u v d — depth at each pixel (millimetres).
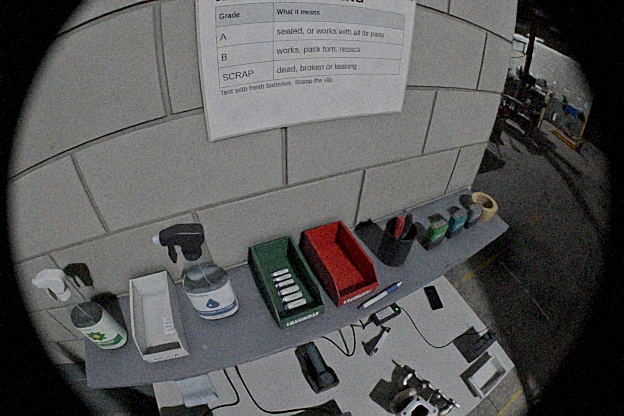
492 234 782
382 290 635
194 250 424
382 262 701
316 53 428
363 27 425
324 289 638
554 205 3226
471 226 806
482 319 1912
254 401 793
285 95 457
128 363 428
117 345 435
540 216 3000
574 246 2488
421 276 665
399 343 1001
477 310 1992
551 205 3222
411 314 1109
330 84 479
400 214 852
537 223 2882
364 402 805
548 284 2086
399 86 544
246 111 445
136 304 511
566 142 5868
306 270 613
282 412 767
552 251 2461
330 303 608
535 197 3367
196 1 291
